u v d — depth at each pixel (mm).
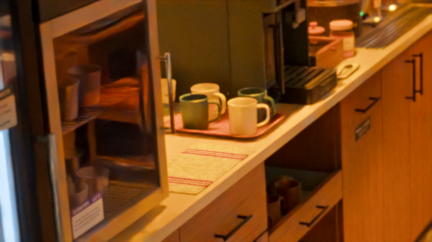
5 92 2170
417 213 4495
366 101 3877
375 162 4008
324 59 3743
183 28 3436
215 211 2947
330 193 3652
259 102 3274
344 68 3751
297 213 3427
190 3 3403
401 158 4261
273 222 3465
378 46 4049
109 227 2551
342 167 3728
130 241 2589
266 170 3810
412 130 4351
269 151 3149
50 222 2318
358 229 3911
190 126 3265
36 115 2246
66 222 2400
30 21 2205
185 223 2809
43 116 2322
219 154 3081
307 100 3447
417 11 4522
